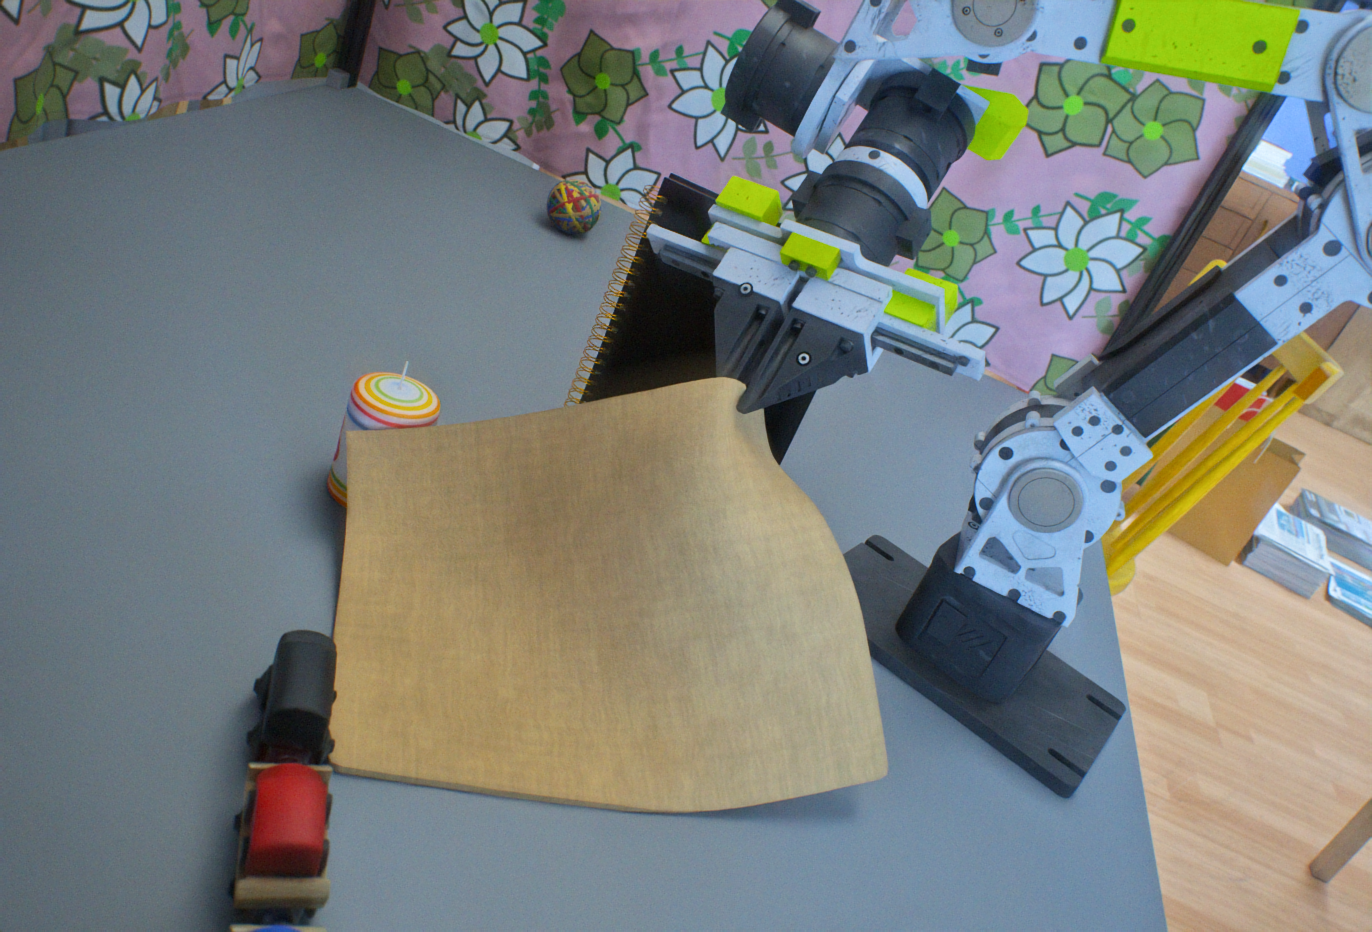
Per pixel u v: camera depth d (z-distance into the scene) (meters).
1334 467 4.289
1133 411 0.639
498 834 0.508
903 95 0.635
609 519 0.589
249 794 0.437
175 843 0.447
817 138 0.676
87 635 0.517
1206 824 2.043
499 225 1.130
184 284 0.810
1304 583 3.099
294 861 0.415
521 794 0.528
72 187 0.871
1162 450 1.828
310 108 1.215
